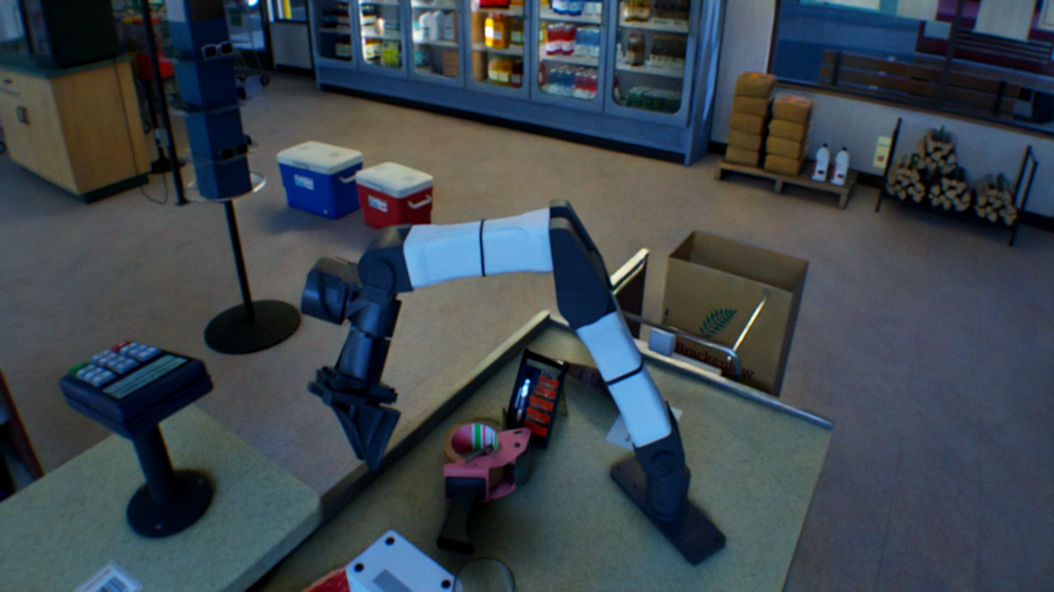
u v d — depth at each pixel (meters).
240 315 3.020
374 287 0.755
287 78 8.072
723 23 5.039
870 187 4.866
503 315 3.140
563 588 0.829
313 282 0.787
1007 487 2.154
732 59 5.130
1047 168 4.107
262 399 2.551
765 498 0.965
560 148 5.559
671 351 1.308
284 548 0.619
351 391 0.803
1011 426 2.442
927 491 2.154
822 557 1.927
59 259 3.605
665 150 5.260
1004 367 2.800
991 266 3.716
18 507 0.621
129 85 4.377
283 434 2.377
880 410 2.543
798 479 0.999
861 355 2.884
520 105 5.849
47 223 4.070
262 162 5.135
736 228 4.112
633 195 4.597
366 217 4.006
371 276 0.755
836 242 3.957
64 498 0.638
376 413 0.803
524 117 5.872
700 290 1.529
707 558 0.871
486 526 0.915
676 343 1.623
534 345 1.315
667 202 4.488
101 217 4.153
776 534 0.906
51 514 0.617
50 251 3.698
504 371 1.236
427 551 0.875
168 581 0.562
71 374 0.577
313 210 4.176
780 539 0.898
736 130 4.771
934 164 4.129
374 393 0.814
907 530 2.008
